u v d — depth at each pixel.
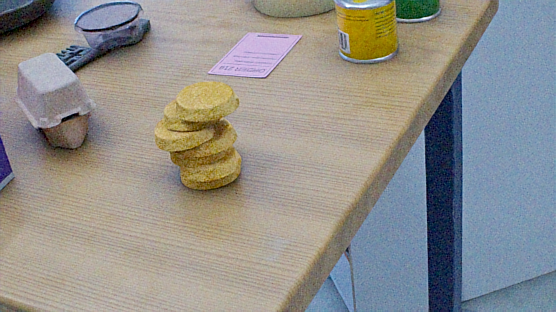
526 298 1.607
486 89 1.386
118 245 0.619
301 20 0.933
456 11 0.905
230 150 0.673
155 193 0.673
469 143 1.432
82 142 0.760
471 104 1.392
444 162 1.042
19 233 0.648
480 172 1.471
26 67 0.762
